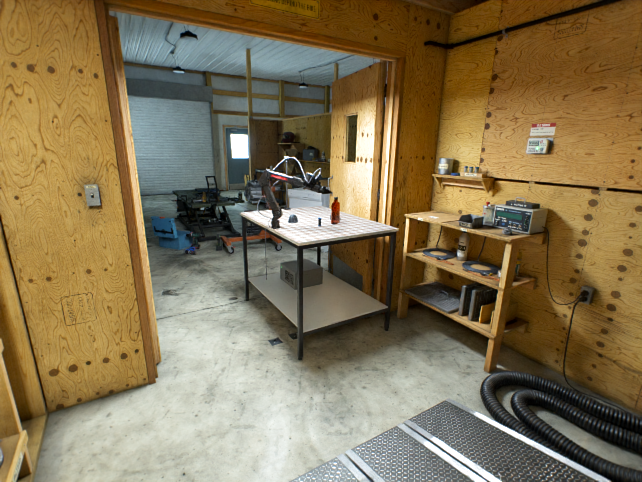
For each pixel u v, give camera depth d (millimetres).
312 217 2965
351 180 3273
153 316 2266
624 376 1999
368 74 2815
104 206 1802
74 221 1751
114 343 1993
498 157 2486
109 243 1856
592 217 2037
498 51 2390
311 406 2000
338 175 3550
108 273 1889
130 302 1983
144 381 2138
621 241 1932
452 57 2707
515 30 2276
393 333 2802
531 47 2206
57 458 1646
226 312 3114
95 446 1714
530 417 1838
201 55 8632
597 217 2015
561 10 2039
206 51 8248
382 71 2688
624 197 1896
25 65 1520
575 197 2099
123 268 1921
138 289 1989
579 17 1968
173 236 4867
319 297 2920
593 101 1961
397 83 2606
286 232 2432
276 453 1690
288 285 3164
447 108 2805
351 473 1559
